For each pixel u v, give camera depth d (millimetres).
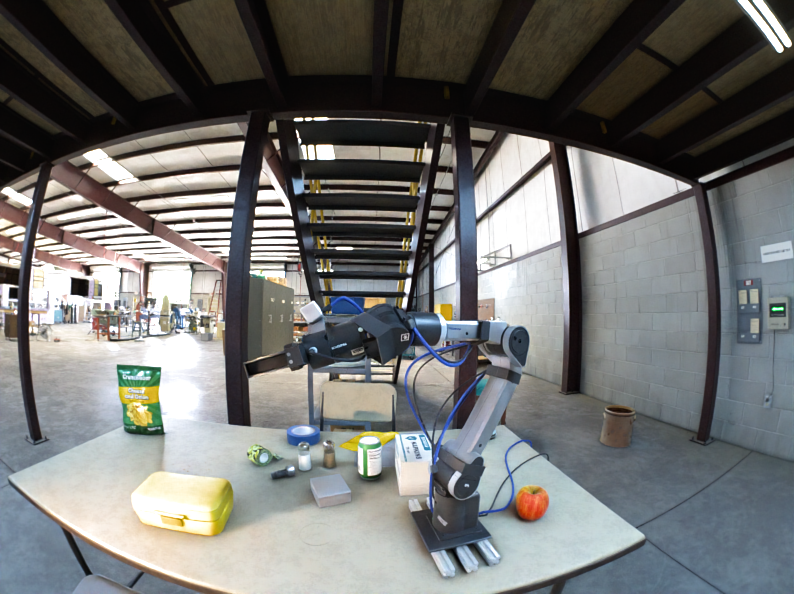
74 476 406
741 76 745
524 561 388
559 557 379
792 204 930
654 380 2558
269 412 3145
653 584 604
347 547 449
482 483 686
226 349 1381
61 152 1390
